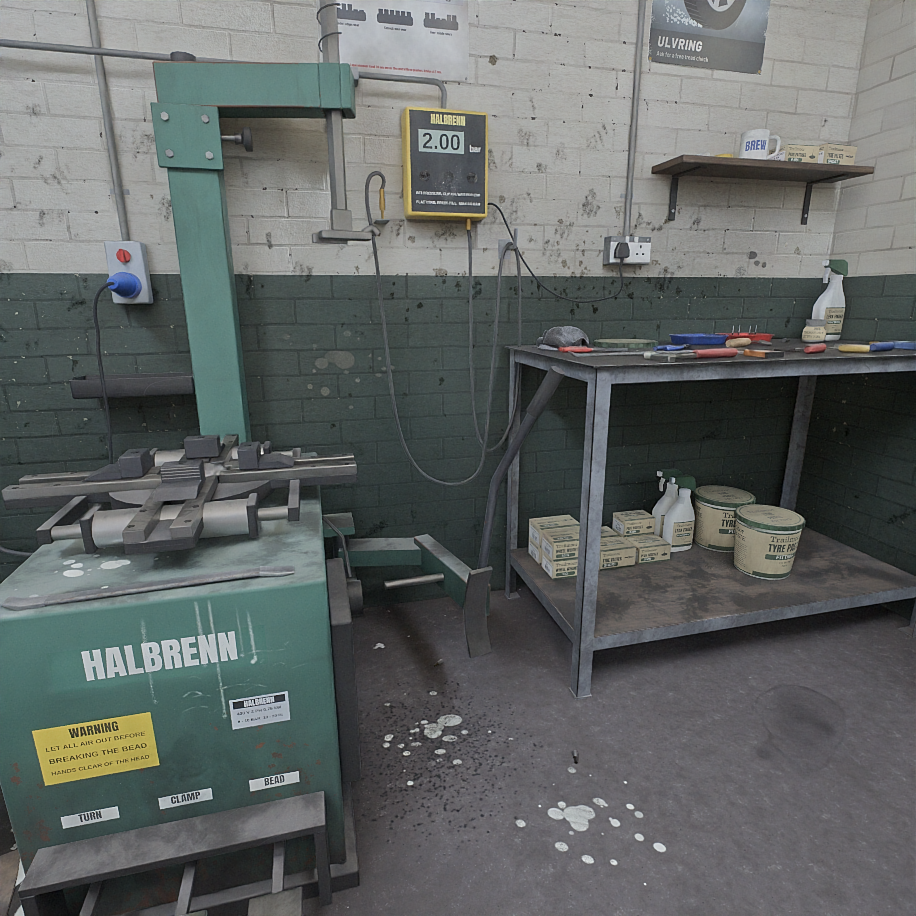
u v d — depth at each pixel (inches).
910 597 69.89
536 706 59.61
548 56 66.48
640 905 39.98
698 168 68.84
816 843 44.46
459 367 73.42
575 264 73.72
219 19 57.86
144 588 33.66
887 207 74.15
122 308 62.31
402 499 76.14
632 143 70.71
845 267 77.49
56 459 64.53
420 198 63.86
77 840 35.74
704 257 77.99
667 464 85.18
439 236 68.63
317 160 63.31
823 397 85.45
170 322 63.83
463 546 80.22
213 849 35.17
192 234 56.86
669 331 79.57
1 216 57.58
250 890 39.55
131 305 62.45
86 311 61.54
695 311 79.77
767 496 91.51
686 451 85.43
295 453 55.20
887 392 75.88
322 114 56.90
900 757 52.75
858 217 78.10
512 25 64.69
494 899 40.42
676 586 69.84
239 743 36.80
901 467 74.77
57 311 60.88
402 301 69.52
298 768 38.38
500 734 55.78
